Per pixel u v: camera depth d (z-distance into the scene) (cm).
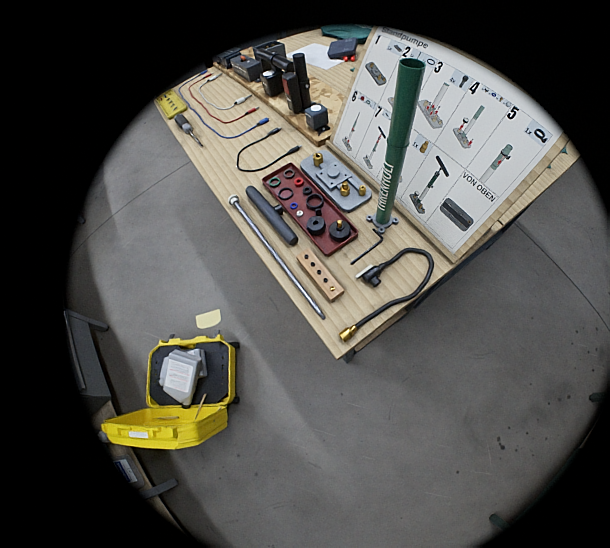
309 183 56.8
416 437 116.2
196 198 165.2
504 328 131.8
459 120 38.5
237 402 122.9
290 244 51.0
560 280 140.1
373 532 102.7
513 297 137.3
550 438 112.4
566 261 144.1
